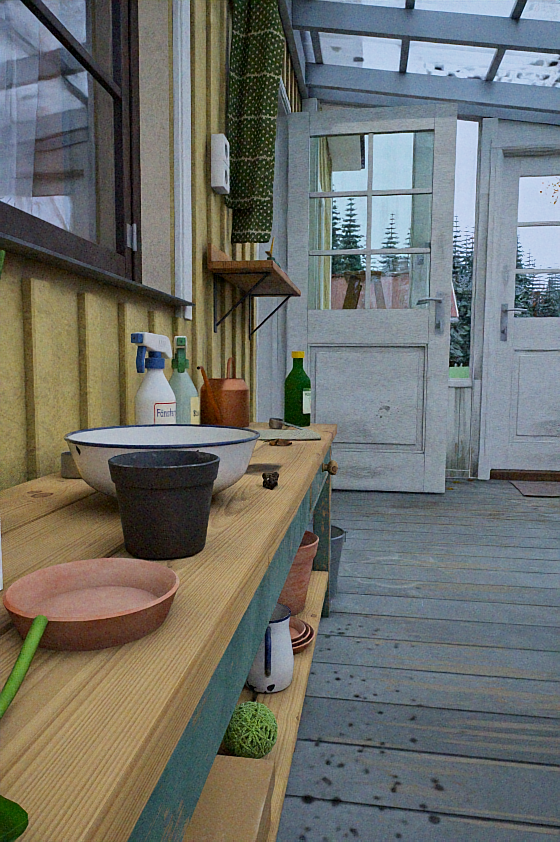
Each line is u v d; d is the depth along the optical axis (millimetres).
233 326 2019
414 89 3356
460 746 1066
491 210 3503
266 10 1769
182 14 1375
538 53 3019
